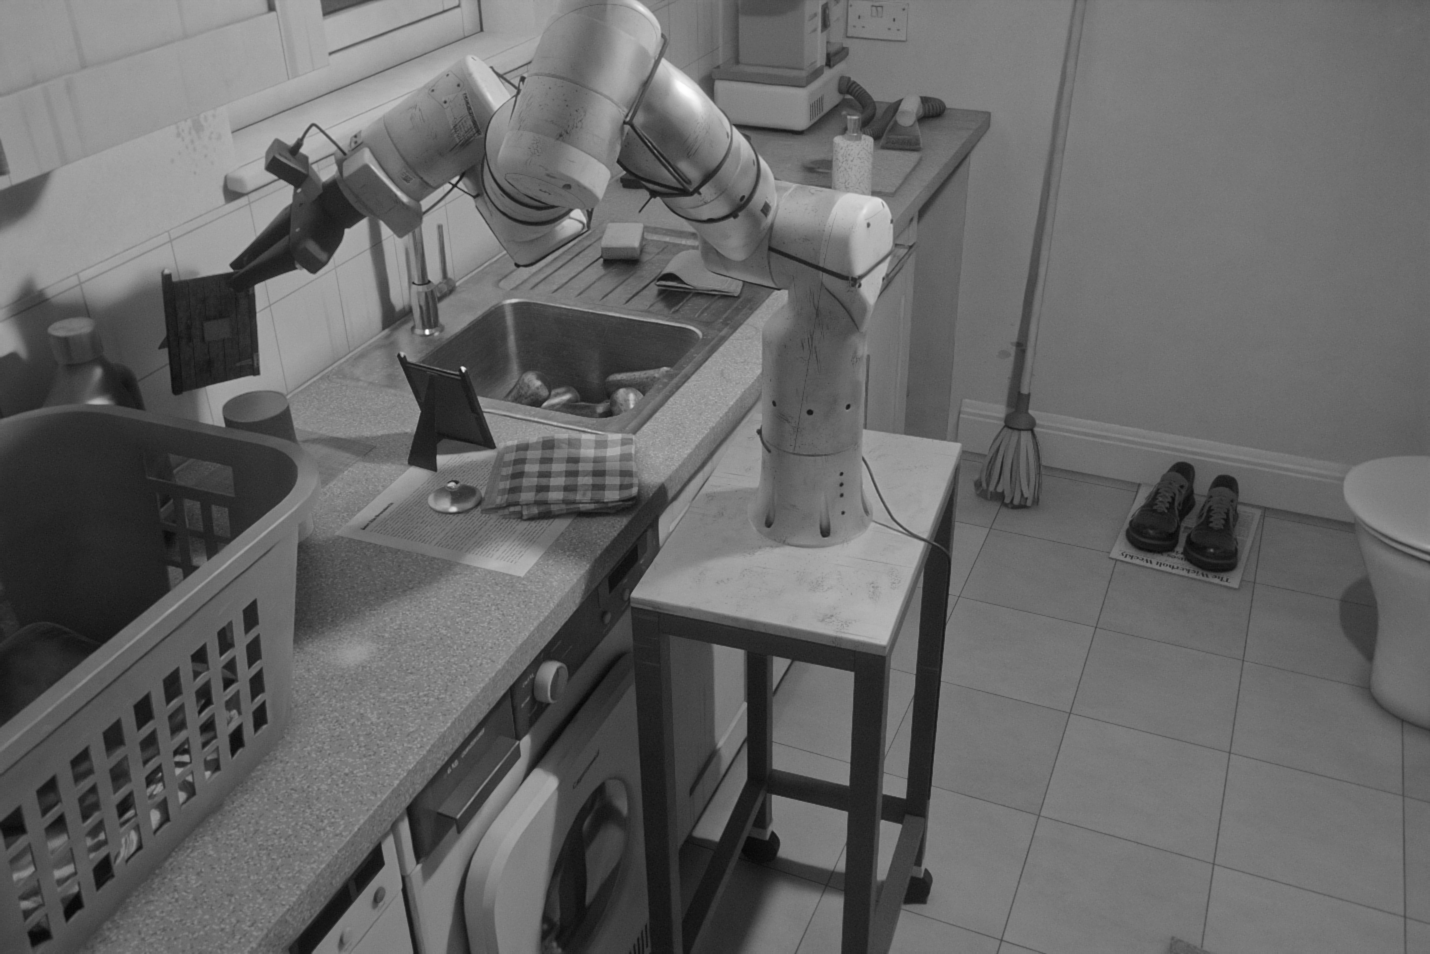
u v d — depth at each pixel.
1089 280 3.267
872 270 1.497
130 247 1.654
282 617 1.252
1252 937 2.212
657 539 1.867
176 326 1.498
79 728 1.019
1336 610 2.973
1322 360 3.135
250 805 1.246
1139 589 3.053
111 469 1.368
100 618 1.419
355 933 1.327
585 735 1.676
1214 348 3.224
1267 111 2.926
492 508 1.678
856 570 1.599
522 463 1.755
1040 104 3.113
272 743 1.305
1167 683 2.769
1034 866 2.352
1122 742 2.619
